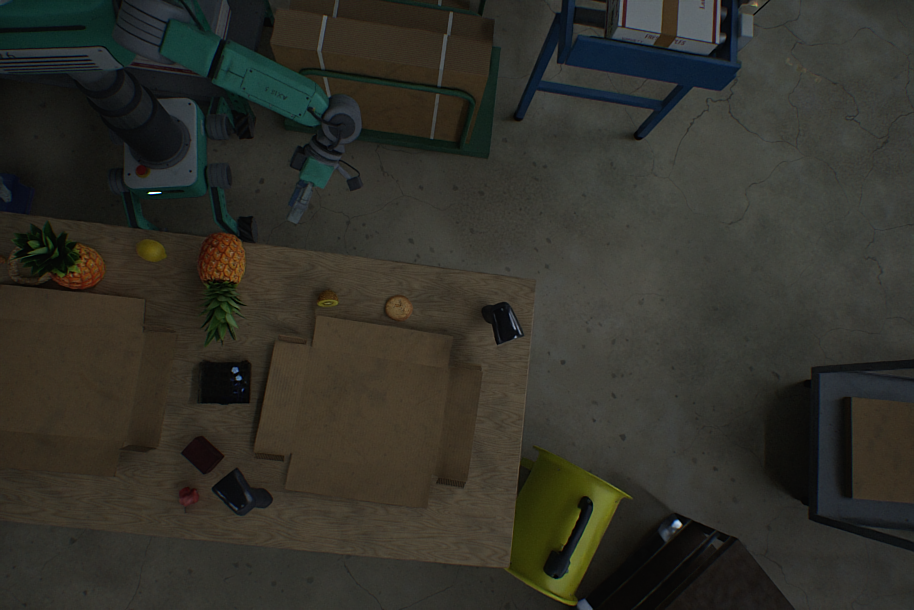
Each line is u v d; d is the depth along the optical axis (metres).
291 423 1.423
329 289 1.488
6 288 1.389
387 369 1.468
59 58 1.234
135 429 1.383
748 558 1.825
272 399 1.416
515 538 1.879
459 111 2.103
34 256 1.223
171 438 1.396
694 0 1.630
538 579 1.803
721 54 1.802
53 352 1.395
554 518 1.847
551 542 1.827
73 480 1.360
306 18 1.826
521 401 1.493
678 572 1.916
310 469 1.406
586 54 1.699
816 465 2.177
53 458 1.347
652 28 1.605
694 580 1.798
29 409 1.370
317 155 1.069
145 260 1.454
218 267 1.360
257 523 1.386
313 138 1.082
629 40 1.653
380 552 1.403
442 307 1.510
